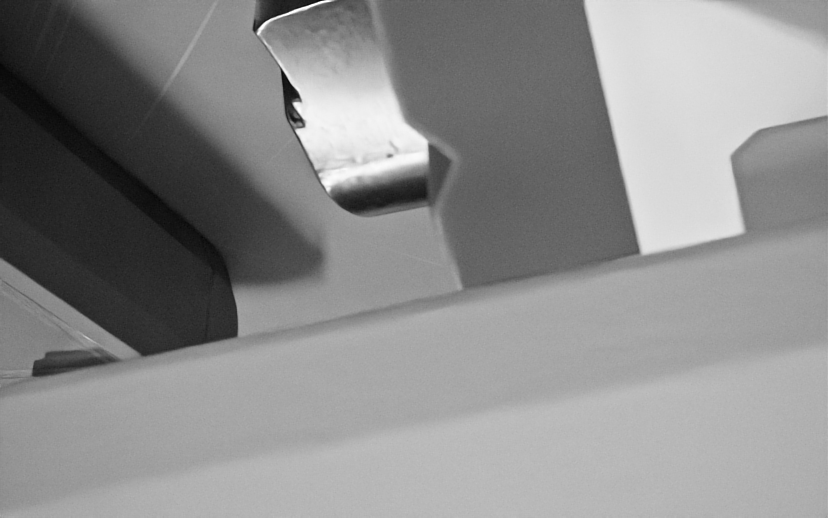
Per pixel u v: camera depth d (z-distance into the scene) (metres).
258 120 0.395
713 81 0.069
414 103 0.078
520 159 0.080
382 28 0.076
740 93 0.068
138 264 0.419
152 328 0.426
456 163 0.080
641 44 0.072
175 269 0.435
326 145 0.348
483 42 0.076
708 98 0.070
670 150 0.075
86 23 0.359
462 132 0.079
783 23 0.063
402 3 0.075
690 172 0.074
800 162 0.057
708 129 0.071
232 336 0.463
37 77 0.383
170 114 0.395
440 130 0.079
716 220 0.074
